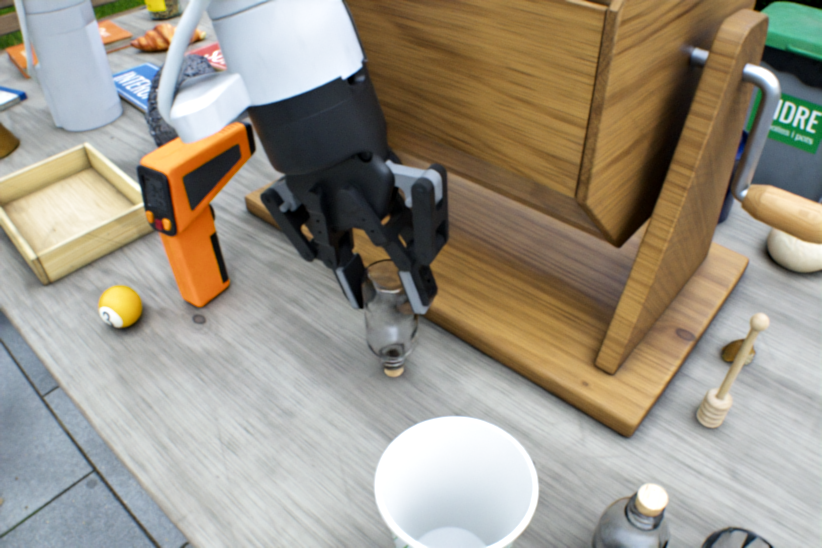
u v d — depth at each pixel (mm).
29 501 1192
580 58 301
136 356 499
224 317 535
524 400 467
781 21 1629
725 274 549
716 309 516
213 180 490
